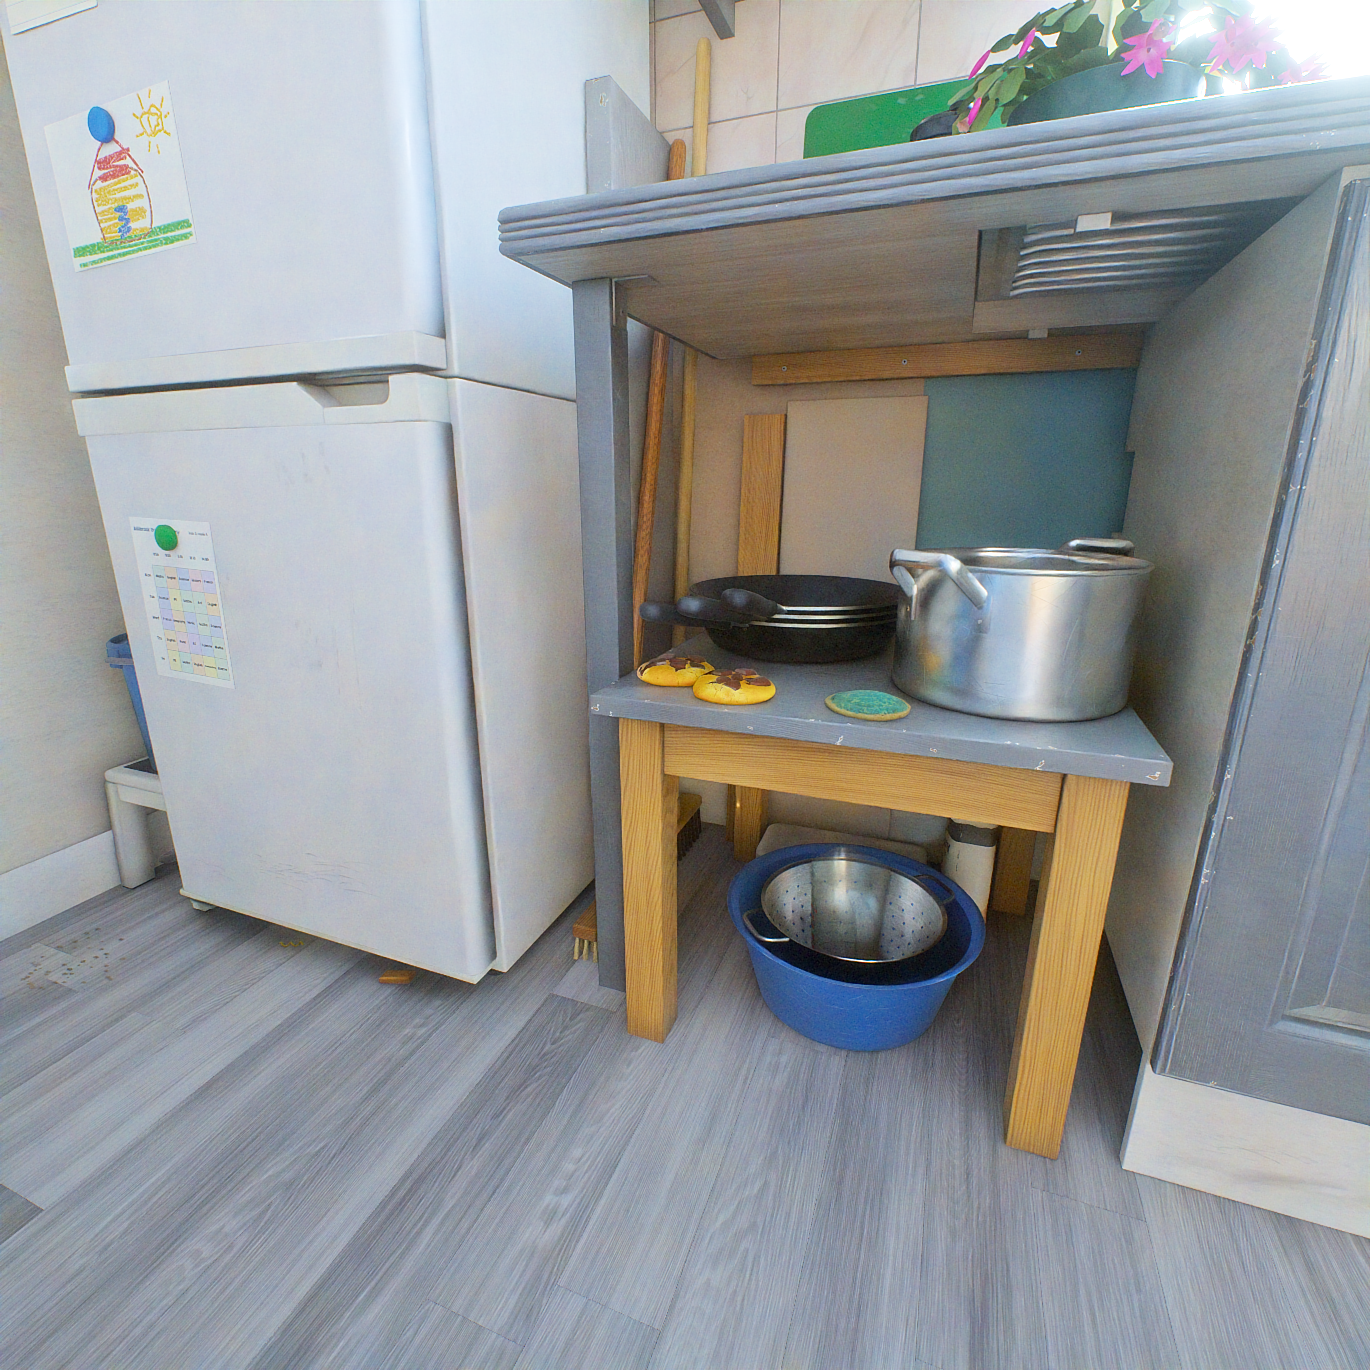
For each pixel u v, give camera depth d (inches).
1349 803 21.30
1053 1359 21.69
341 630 31.96
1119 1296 23.39
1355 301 18.12
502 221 25.22
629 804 31.20
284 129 26.55
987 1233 25.43
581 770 42.97
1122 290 35.88
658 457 41.66
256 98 26.63
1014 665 25.45
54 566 42.97
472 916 34.07
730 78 42.77
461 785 32.23
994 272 33.43
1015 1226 25.67
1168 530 30.35
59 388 42.28
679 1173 27.73
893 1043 33.47
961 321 36.16
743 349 43.84
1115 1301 23.24
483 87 28.87
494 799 34.69
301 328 28.59
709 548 51.26
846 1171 27.79
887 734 25.32
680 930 42.92
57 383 42.16
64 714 44.25
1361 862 21.36
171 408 32.29
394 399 27.75
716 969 39.47
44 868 43.60
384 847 34.63
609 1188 27.14
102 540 45.28
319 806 35.58
